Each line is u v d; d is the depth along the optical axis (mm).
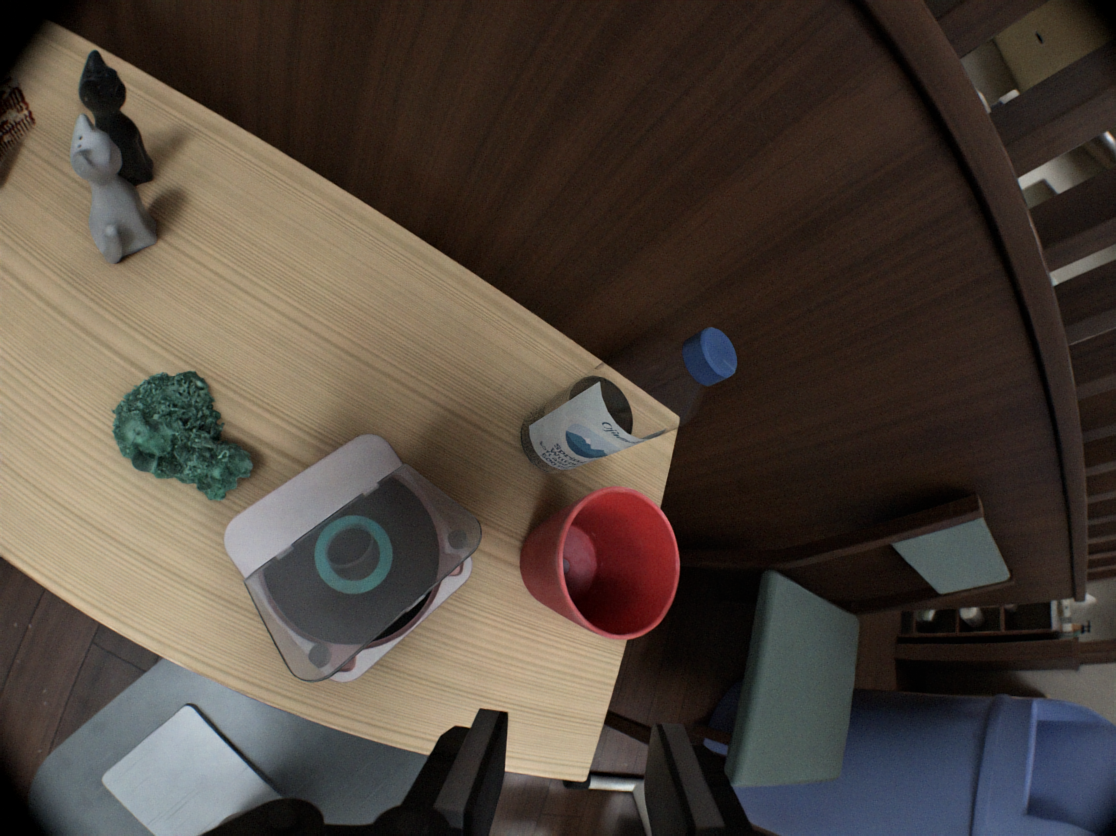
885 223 267
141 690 304
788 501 692
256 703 372
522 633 323
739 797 885
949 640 1756
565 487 384
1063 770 424
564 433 308
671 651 1071
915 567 620
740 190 292
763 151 260
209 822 287
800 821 731
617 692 949
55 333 183
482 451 350
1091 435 336
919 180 229
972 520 469
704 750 80
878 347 366
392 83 283
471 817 53
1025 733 489
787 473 617
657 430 470
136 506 199
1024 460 402
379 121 317
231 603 219
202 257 257
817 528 748
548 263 419
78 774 228
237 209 279
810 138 239
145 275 229
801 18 178
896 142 216
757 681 611
